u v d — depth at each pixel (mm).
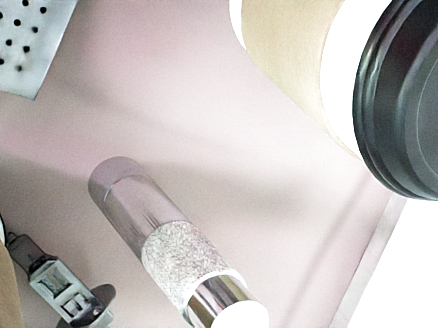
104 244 324
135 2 292
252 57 296
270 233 359
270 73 285
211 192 338
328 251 378
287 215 360
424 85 224
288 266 371
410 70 221
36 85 274
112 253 327
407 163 234
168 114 315
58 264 307
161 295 346
